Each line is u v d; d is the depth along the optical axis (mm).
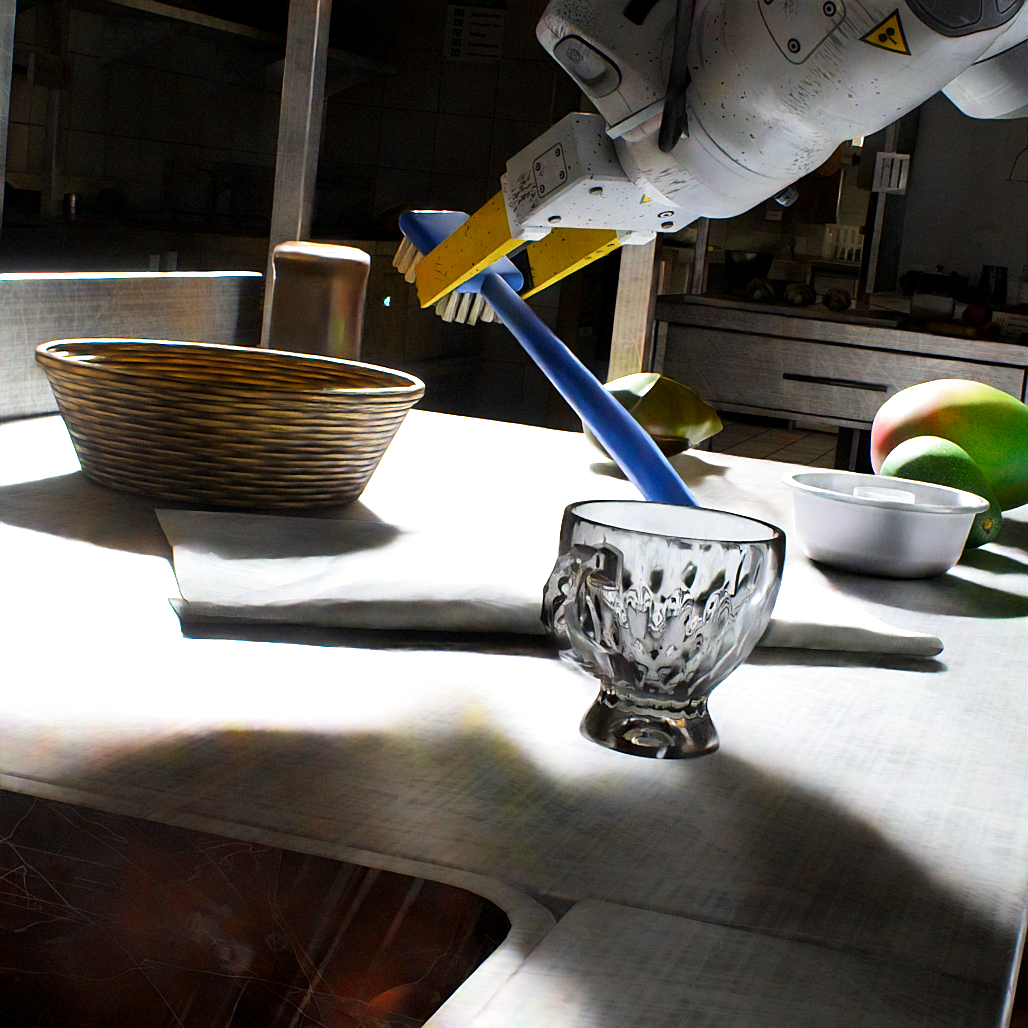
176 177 5929
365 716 660
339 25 6914
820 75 787
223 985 539
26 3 4793
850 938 503
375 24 6876
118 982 549
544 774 616
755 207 11169
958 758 690
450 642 781
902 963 493
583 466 1342
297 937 531
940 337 3780
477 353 6910
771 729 701
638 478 935
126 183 5700
